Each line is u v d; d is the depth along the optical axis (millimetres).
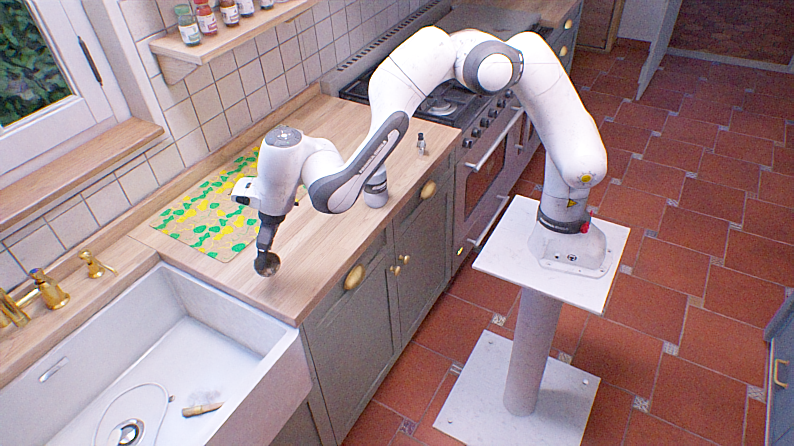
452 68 1011
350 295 1483
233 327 1416
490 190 2437
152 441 1265
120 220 1430
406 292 1906
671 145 3211
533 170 3088
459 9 2568
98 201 1376
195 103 1554
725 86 3735
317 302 1275
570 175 1089
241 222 1468
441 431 1899
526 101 1068
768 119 3378
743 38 4332
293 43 1846
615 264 1336
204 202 1547
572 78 3947
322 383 1502
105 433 1287
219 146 1705
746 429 1855
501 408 1949
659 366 2064
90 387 1335
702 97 3633
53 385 1240
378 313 1731
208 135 1636
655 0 4001
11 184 1270
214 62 1568
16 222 1187
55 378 1239
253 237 1418
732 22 4595
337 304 1428
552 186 1233
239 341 1458
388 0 2296
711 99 3606
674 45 4298
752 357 2072
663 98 3650
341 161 1036
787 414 1627
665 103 3597
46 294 1230
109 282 1321
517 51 965
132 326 1394
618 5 3959
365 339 1703
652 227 2666
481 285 2429
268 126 1836
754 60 4020
